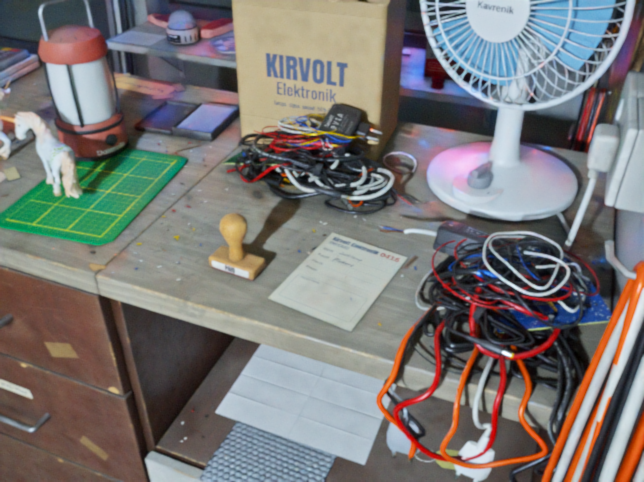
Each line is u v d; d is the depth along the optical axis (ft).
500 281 1.981
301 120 2.854
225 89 8.860
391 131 3.373
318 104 3.078
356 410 3.304
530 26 2.591
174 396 3.195
